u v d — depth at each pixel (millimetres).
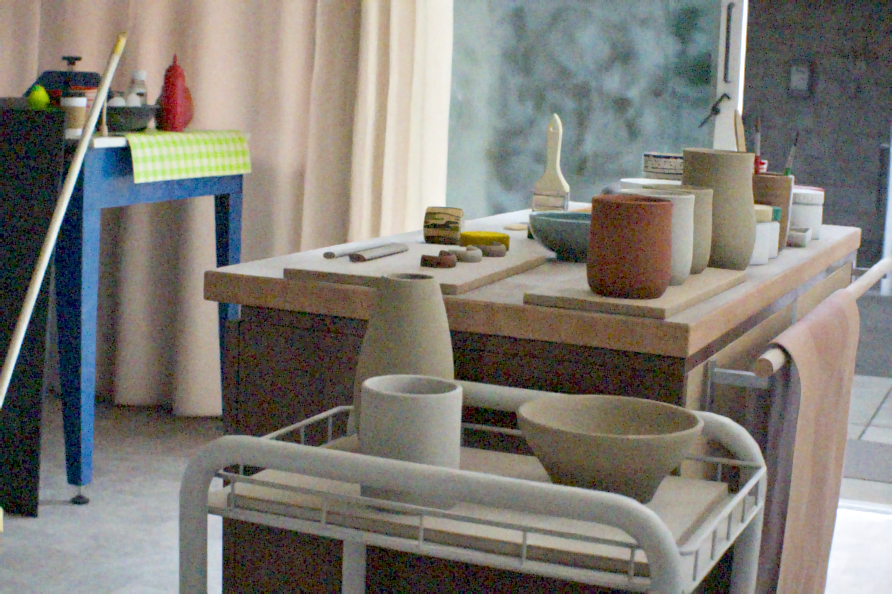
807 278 2088
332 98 4197
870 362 6013
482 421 1555
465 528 1220
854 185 11149
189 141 3783
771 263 1989
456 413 1258
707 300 1616
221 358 4214
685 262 1626
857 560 3417
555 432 1267
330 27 4167
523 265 1773
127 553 3237
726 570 1791
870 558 3433
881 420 4935
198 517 1265
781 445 1848
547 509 1134
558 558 1177
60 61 4552
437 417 1241
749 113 11402
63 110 3541
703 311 1535
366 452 1257
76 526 3400
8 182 3456
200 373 4388
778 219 2040
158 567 3160
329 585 1652
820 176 11244
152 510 3567
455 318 1547
